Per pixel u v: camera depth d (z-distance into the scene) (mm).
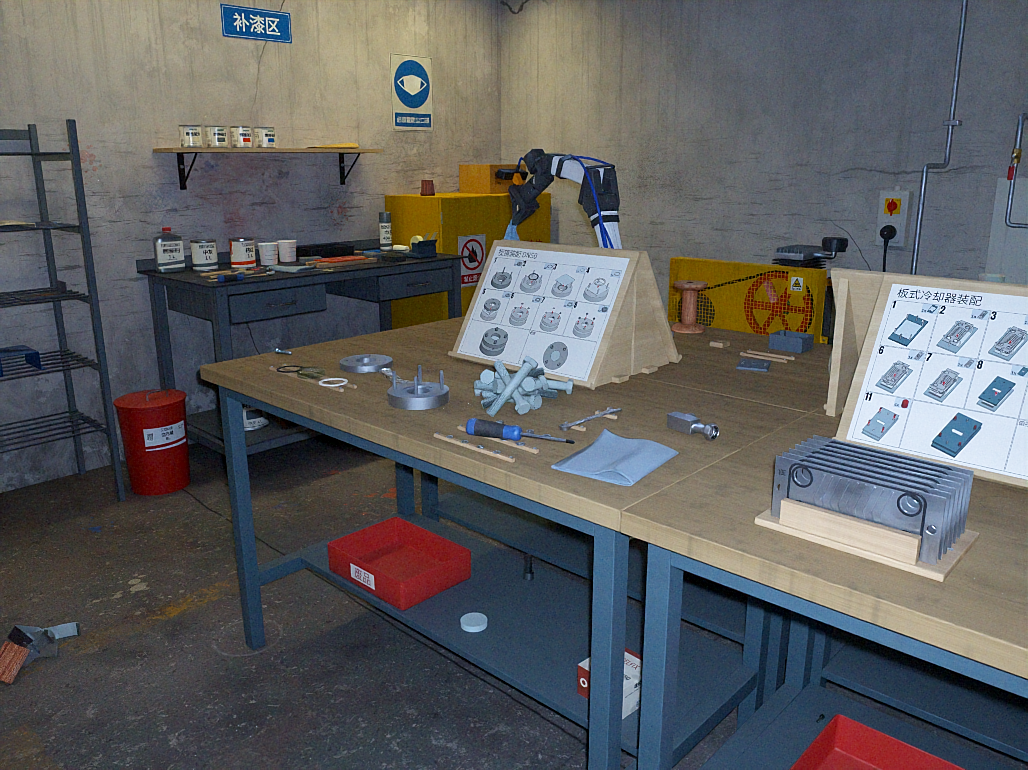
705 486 1270
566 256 1960
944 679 1725
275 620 2370
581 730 1906
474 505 2628
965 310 1369
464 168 4632
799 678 1696
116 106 3356
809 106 3689
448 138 4700
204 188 3696
